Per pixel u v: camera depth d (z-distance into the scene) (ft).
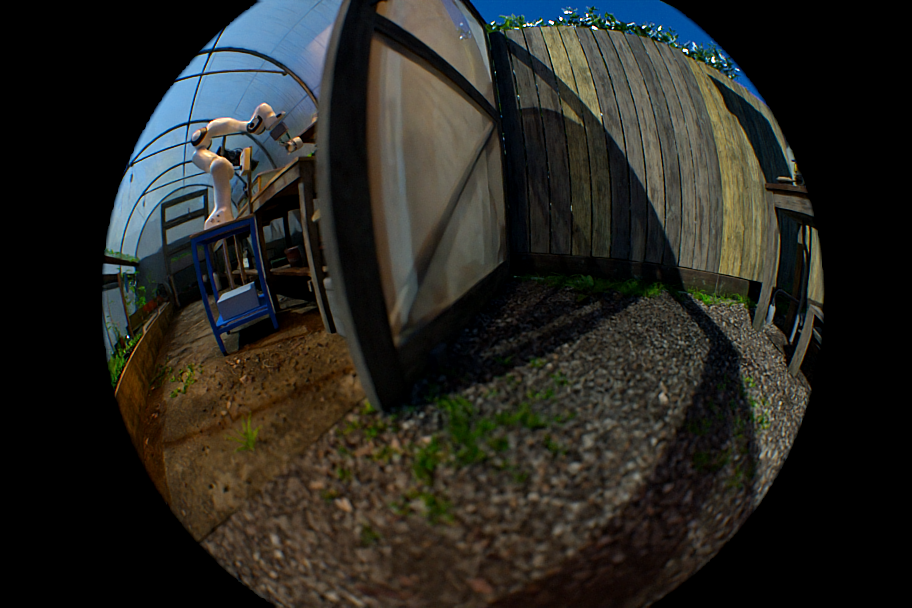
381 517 0.837
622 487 0.825
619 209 3.534
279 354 2.466
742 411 0.721
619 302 3.241
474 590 0.412
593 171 3.492
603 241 3.903
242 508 0.507
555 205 4.067
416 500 0.965
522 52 2.835
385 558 0.575
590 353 2.156
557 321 2.901
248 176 2.775
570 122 3.265
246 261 5.223
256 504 0.610
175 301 5.722
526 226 4.462
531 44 2.644
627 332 2.388
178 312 4.991
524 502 0.918
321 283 2.768
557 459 1.153
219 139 3.765
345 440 1.356
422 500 0.927
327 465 1.112
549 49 2.573
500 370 2.151
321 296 2.785
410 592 0.381
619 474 0.911
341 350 2.581
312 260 2.598
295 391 1.825
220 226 1.987
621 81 2.317
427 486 1.055
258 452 1.040
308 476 1.004
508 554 0.609
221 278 8.439
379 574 0.464
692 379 1.373
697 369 1.467
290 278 7.340
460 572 0.527
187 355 2.096
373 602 0.264
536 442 1.338
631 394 1.502
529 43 2.644
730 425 0.710
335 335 2.944
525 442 1.351
